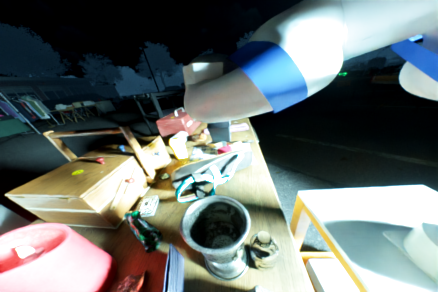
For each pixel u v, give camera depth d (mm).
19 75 22629
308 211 392
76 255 193
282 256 243
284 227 288
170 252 207
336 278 511
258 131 2583
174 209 364
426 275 234
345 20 114
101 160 372
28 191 298
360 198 383
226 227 245
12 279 145
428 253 229
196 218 217
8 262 175
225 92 148
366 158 1473
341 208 362
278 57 118
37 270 158
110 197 323
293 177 1337
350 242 290
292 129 2475
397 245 273
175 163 585
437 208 333
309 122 2706
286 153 1754
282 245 258
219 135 308
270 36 130
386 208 348
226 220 238
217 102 160
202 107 173
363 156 1511
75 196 266
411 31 115
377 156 1482
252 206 344
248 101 152
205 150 664
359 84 6956
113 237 312
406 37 123
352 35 119
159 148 536
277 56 118
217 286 217
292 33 118
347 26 116
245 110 169
